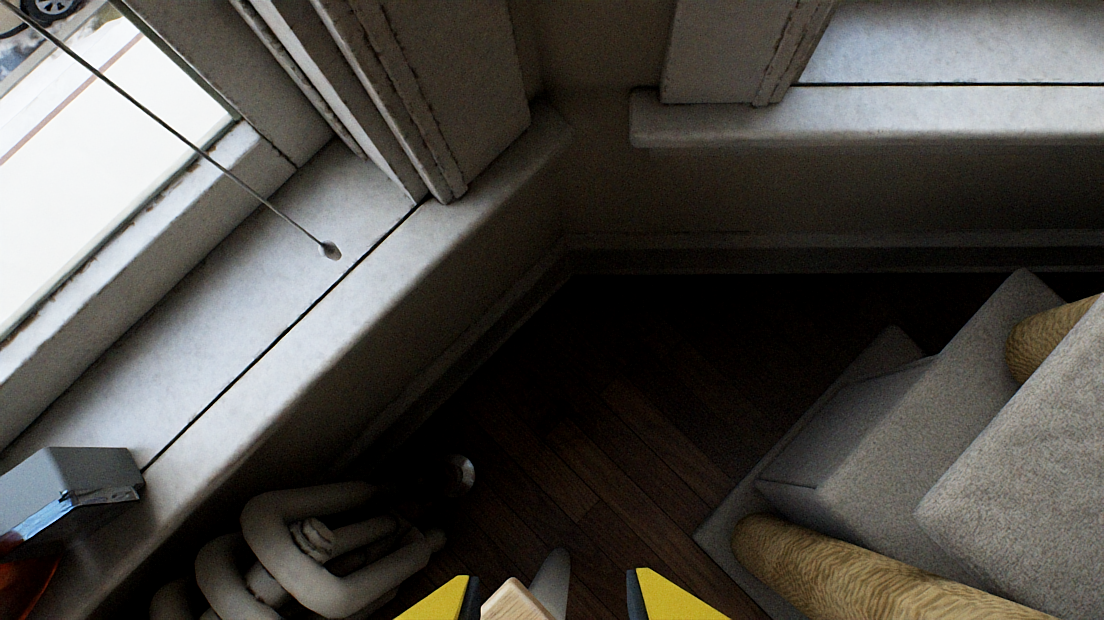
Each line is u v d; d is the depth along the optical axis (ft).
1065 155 2.667
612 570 3.994
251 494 2.945
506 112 1.953
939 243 3.661
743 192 3.078
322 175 2.145
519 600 1.660
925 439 2.679
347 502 3.238
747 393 4.128
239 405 2.042
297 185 2.143
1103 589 1.751
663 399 4.136
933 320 4.163
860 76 2.147
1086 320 1.885
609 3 1.768
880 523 2.639
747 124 2.132
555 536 4.032
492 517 4.058
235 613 2.307
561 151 2.187
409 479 3.348
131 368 2.068
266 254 2.111
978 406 2.694
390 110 1.523
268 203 1.525
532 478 4.086
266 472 2.885
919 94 2.133
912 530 2.629
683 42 1.815
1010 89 2.129
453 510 4.070
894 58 2.153
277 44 1.525
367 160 2.149
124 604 2.746
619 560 4.001
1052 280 4.180
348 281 2.092
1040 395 1.840
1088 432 1.814
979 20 2.166
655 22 1.848
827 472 2.907
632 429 4.114
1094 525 1.778
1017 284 2.771
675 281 4.244
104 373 2.068
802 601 2.541
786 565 2.757
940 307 4.174
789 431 4.003
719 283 4.234
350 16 1.216
